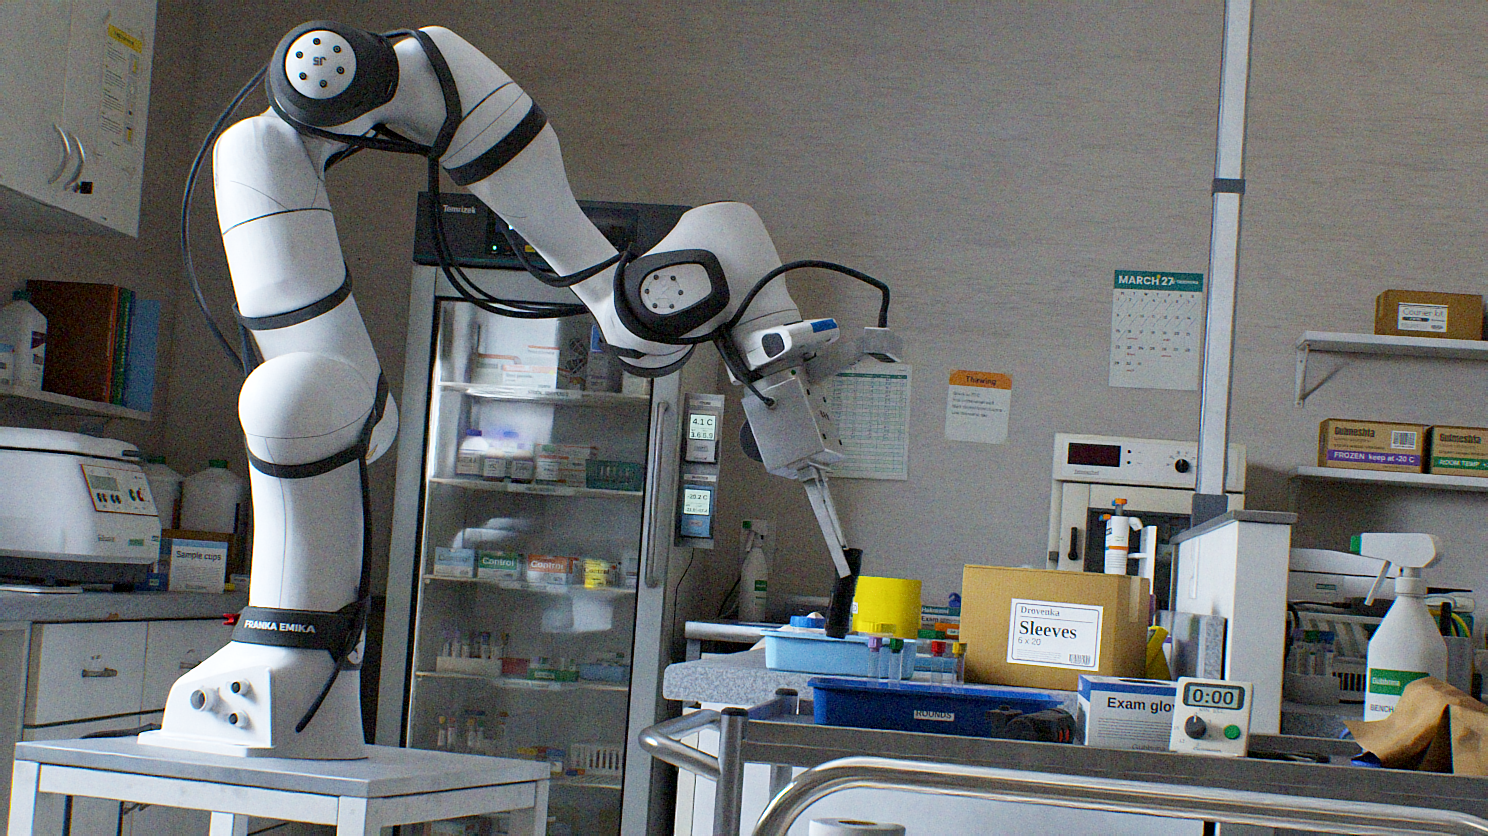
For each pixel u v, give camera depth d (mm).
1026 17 6362
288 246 2555
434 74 2588
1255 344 6244
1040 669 3088
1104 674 3060
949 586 6286
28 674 4198
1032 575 3102
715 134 6429
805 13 6425
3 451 4466
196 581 5088
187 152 6572
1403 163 6235
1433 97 6238
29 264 5612
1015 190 6335
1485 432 5966
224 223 2583
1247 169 6276
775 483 6351
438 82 2586
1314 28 6281
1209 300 3996
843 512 6328
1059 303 6304
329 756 2513
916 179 6365
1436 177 6224
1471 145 6220
